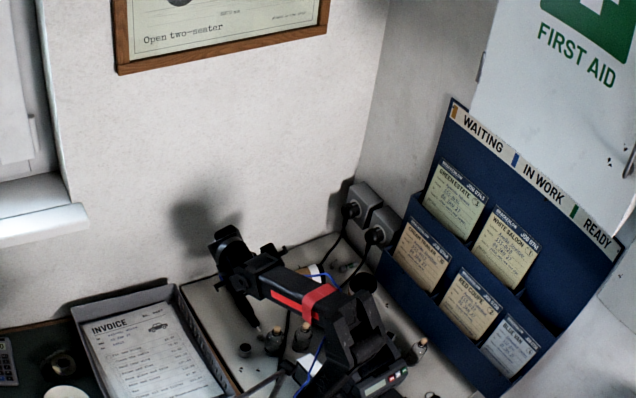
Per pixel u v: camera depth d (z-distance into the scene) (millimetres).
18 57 1002
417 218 1161
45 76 1032
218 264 1036
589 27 604
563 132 669
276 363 1133
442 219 1115
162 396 1026
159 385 1053
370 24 1204
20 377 1030
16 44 989
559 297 810
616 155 572
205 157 1170
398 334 1191
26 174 1128
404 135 1229
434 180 1135
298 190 1357
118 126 1039
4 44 958
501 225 967
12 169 1102
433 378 1053
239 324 1233
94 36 935
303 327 1121
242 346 1148
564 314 784
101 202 1105
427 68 1126
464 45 1019
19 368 1054
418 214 1156
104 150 1050
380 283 1263
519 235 923
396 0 1176
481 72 806
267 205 1332
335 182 1409
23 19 974
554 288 828
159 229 1212
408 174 1236
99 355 1111
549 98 688
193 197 1210
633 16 524
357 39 1206
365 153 1378
